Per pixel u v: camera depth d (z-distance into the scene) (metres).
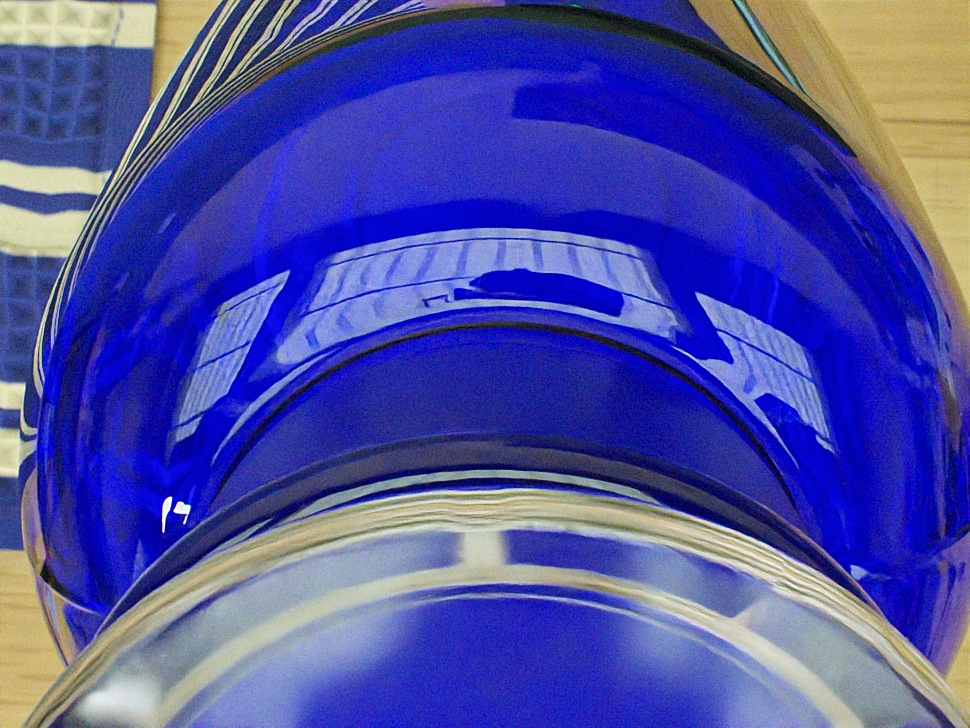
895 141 0.473
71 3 0.475
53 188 0.466
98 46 0.473
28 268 0.462
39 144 0.468
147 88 0.471
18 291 0.461
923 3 0.480
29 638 0.450
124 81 0.471
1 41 0.473
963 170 0.472
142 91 0.471
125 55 0.472
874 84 0.476
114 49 0.473
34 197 0.465
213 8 0.478
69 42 0.473
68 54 0.472
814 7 0.479
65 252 0.463
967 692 0.450
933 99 0.475
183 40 0.476
